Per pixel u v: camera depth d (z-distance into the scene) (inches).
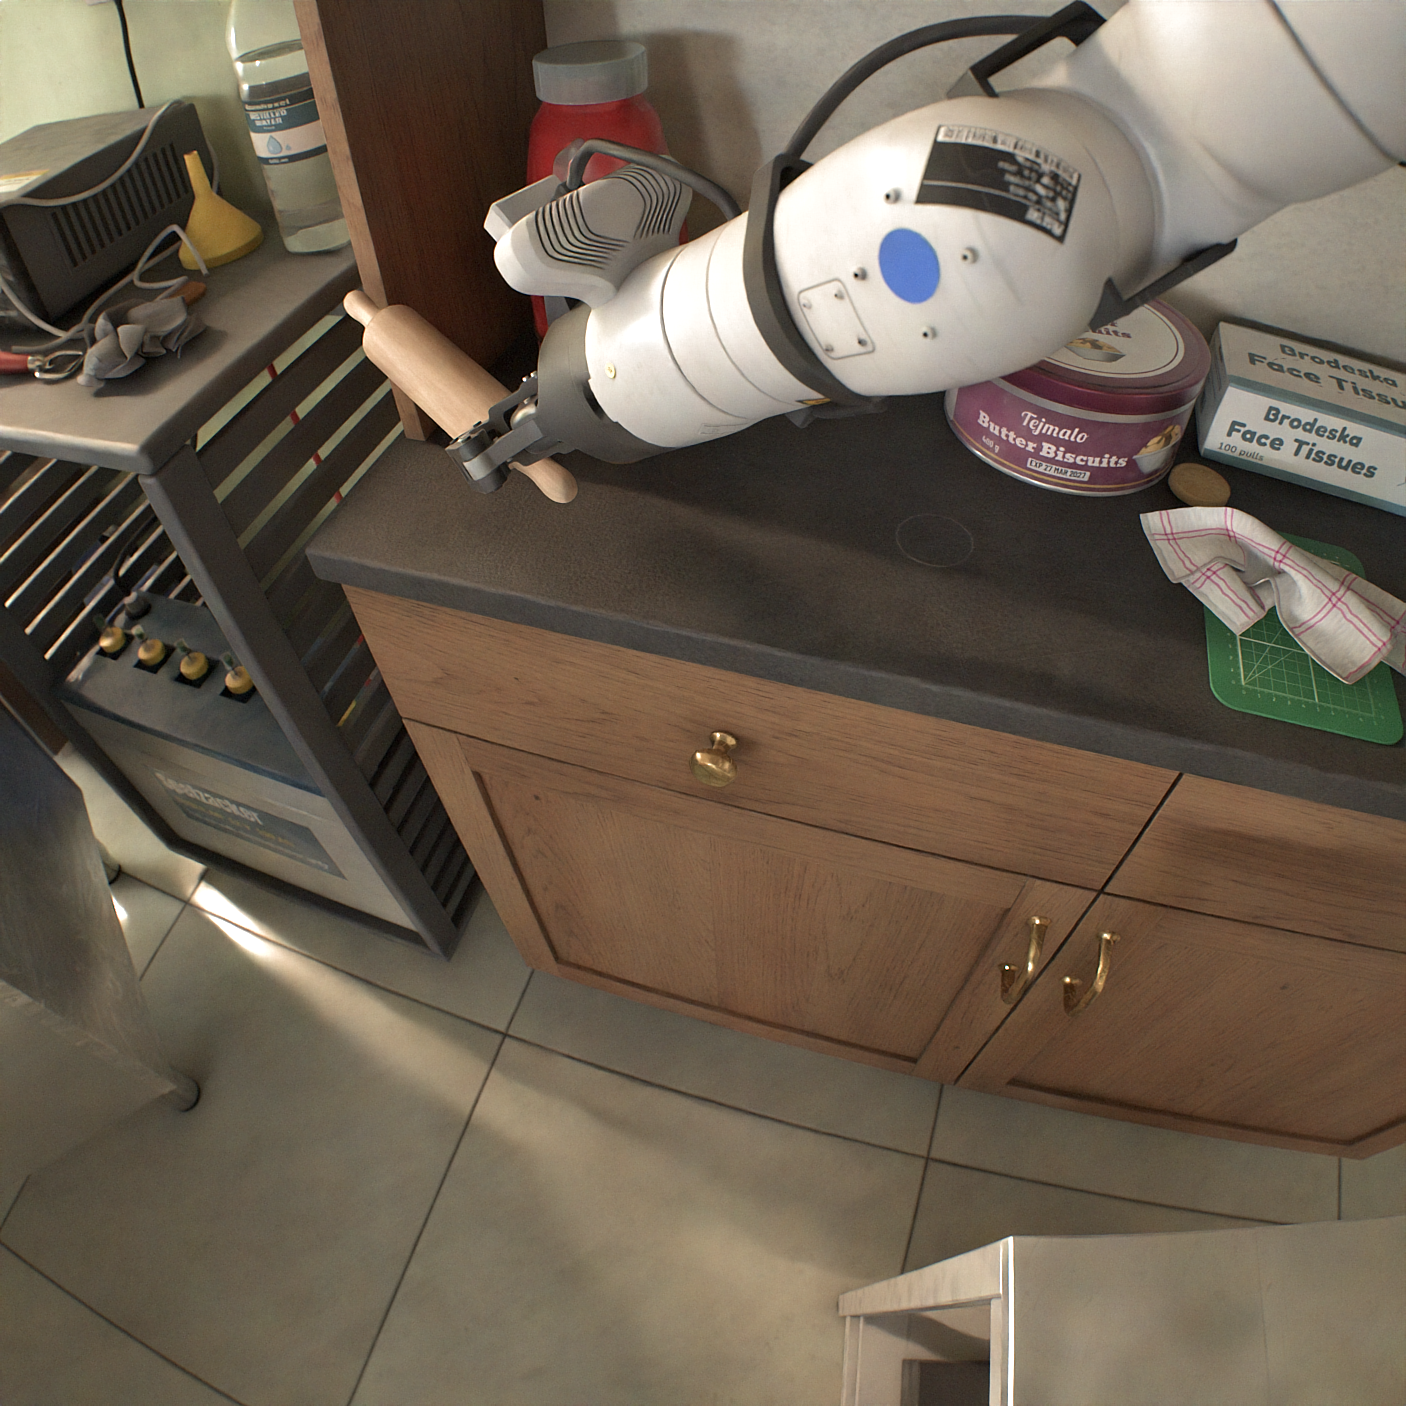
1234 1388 11.65
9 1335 33.82
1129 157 7.67
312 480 29.14
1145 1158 41.33
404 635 25.55
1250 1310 12.49
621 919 37.59
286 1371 34.70
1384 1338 11.76
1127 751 19.36
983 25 8.21
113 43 29.68
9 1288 35.44
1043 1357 12.40
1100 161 7.32
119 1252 37.62
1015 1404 11.93
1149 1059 33.92
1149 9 5.66
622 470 24.86
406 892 41.28
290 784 36.90
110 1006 36.46
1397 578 21.91
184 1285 36.93
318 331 39.37
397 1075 45.20
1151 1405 11.66
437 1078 45.18
